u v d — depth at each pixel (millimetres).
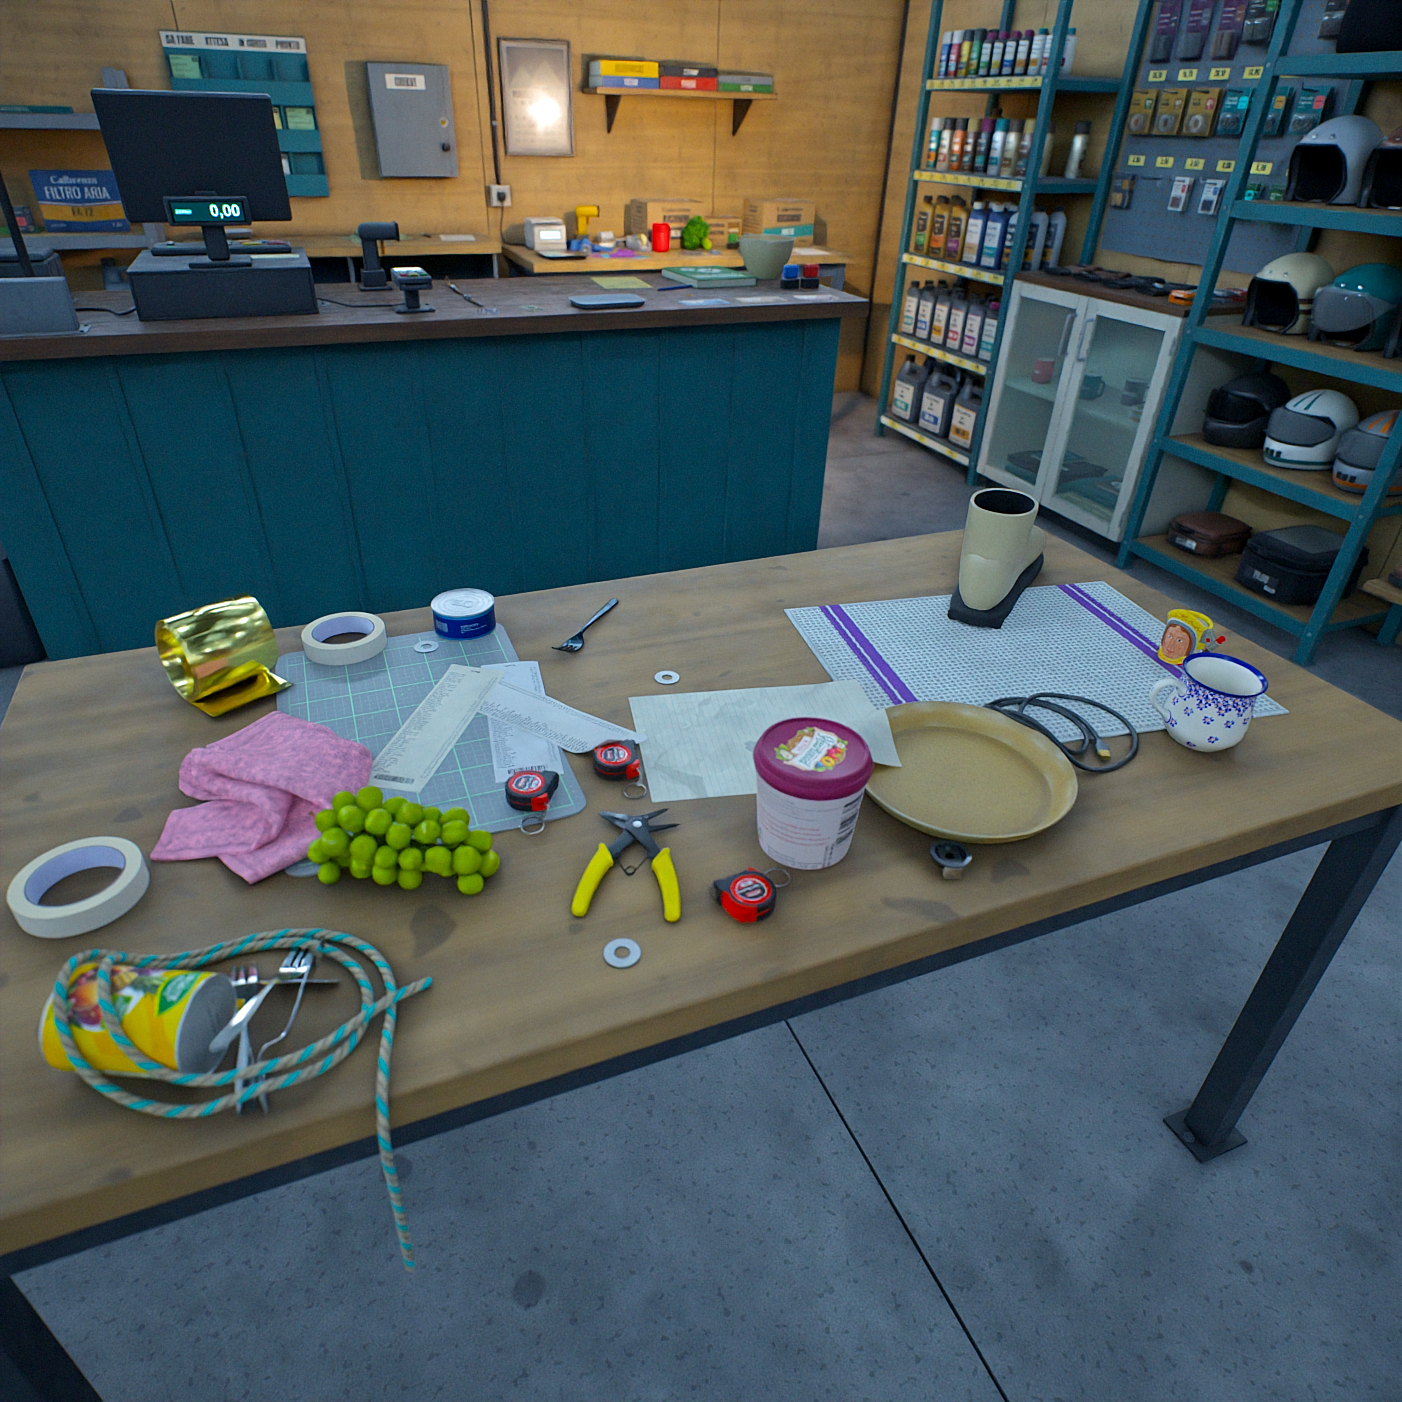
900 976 897
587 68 4242
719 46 4398
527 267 4036
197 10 3649
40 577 2377
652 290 2769
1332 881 1197
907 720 1087
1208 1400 1191
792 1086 1564
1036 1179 1436
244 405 2350
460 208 4340
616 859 896
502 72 4110
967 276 3954
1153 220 3506
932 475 4298
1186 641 1222
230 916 822
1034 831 900
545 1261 1317
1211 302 3101
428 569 2757
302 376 2366
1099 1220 1384
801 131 4735
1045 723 1113
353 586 2698
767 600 1386
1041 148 3475
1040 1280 1310
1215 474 3450
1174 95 3290
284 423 2406
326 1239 1335
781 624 1322
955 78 3806
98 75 3638
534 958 789
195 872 868
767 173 4779
